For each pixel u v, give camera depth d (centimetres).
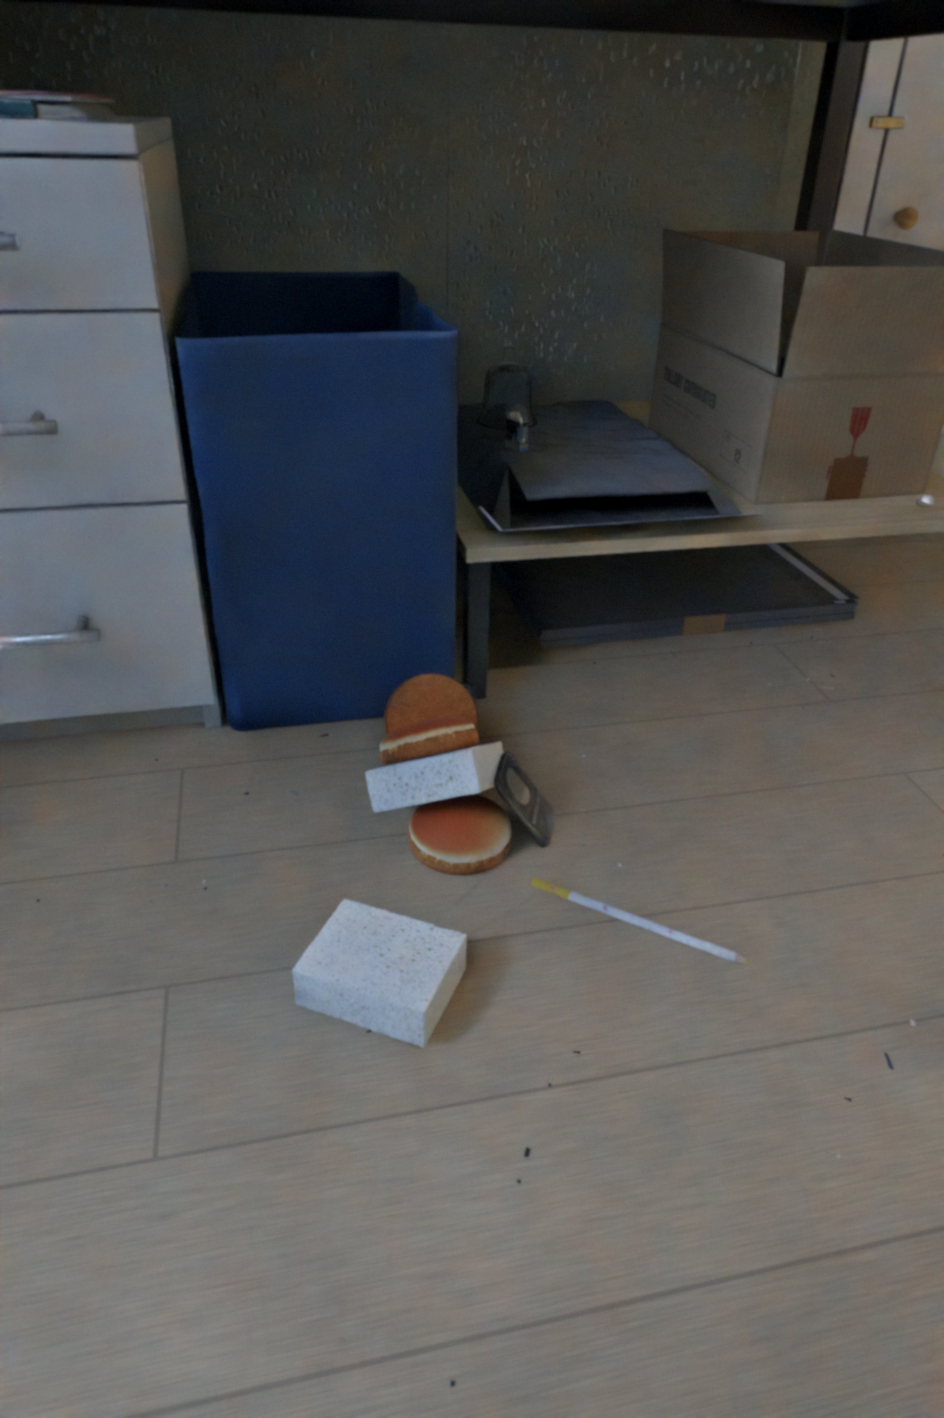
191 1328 54.4
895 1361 53.9
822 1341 54.7
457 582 142.1
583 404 137.2
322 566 98.7
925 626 133.7
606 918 83.2
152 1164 62.7
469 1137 65.0
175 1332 54.2
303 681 104.4
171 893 84.4
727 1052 71.5
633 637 127.7
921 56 144.2
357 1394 51.8
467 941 80.4
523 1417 51.1
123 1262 57.4
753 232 133.8
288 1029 72.2
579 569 139.7
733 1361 53.7
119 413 86.0
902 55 144.1
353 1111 66.5
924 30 118.6
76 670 97.8
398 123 134.7
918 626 133.6
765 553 147.0
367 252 142.4
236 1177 62.1
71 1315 54.8
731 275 113.7
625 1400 51.9
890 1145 65.3
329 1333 54.3
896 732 110.0
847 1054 71.7
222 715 109.3
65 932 80.0
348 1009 72.0
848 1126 66.5
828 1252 59.0
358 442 92.2
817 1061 71.0
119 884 85.1
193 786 97.7
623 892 86.0
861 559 153.8
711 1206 61.3
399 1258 58.0
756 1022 74.0
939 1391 52.7
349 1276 57.0
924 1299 56.8
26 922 80.9
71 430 85.8
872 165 150.8
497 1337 54.4
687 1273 57.7
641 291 154.3
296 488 93.1
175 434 88.0
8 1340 53.6
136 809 94.3
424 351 89.9
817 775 102.3
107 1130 64.7
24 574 91.6
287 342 86.8
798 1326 55.3
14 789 96.5
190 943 79.4
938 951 80.9
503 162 140.2
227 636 99.7
